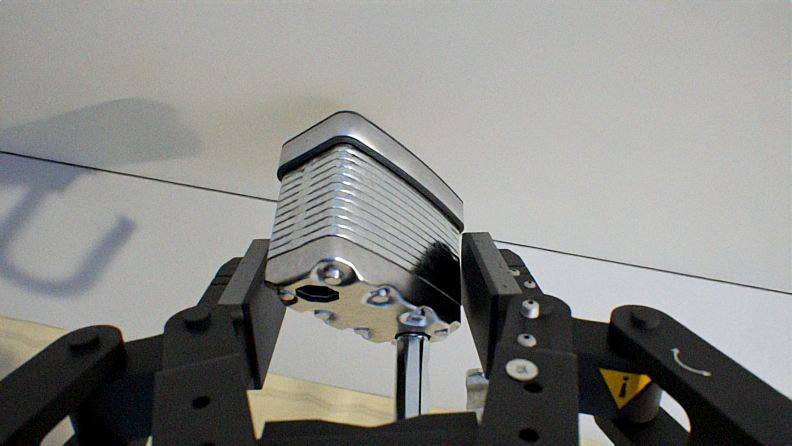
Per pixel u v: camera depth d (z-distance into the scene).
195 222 0.311
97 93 0.194
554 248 0.301
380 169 0.121
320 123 0.123
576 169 0.181
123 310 0.297
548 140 0.163
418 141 0.183
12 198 0.314
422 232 0.127
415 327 0.126
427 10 0.111
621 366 0.090
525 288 0.114
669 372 0.079
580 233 0.260
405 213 0.123
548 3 0.102
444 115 0.160
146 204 0.313
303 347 0.292
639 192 0.191
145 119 0.213
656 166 0.166
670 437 0.091
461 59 0.128
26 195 0.315
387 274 0.110
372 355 0.291
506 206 0.239
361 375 0.289
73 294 0.299
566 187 0.200
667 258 0.276
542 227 0.262
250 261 0.119
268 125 0.195
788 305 0.299
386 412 0.283
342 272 0.104
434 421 0.072
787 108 0.121
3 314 0.296
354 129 0.117
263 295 0.113
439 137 0.177
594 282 0.302
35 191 0.315
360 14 0.117
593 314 0.297
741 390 0.074
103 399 0.085
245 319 0.102
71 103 0.211
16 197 0.314
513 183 0.207
